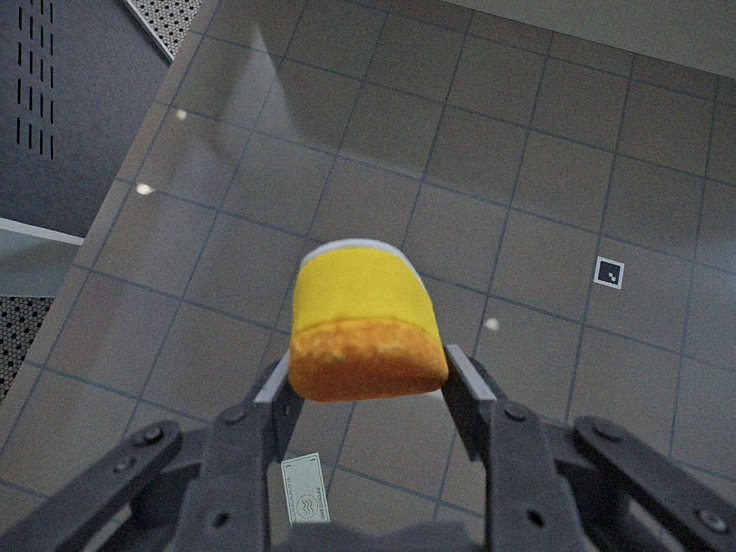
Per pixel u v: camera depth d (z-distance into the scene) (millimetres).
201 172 513
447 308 478
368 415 450
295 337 53
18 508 423
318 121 532
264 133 527
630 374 465
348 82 547
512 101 544
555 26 562
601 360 468
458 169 520
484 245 497
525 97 546
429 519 427
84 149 635
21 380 452
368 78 548
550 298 483
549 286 487
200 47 555
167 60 1033
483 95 545
